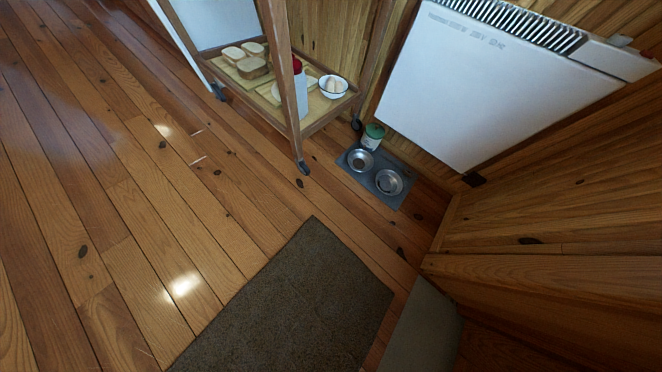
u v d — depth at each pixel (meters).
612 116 0.360
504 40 0.335
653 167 0.277
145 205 0.577
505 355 0.397
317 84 0.706
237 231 0.576
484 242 0.459
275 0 0.234
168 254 0.516
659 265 0.198
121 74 0.876
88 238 0.508
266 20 0.257
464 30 0.362
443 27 0.381
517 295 0.329
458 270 0.444
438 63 0.431
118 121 0.730
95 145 0.660
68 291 0.445
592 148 0.389
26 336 0.397
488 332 0.457
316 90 0.707
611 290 0.214
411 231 0.666
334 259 0.568
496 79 0.379
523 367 0.361
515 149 0.513
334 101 0.687
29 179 0.567
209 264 0.518
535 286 0.287
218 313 0.465
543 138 0.458
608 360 0.270
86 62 0.884
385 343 0.483
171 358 0.412
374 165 0.805
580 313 0.257
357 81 0.741
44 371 0.376
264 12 0.249
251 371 0.414
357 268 0.564
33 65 0.822
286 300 0.494
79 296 0.443
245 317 0.463
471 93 0.426
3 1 1.052
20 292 0.432
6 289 0.431
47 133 0.657
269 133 0.817
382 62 0.612
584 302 0.240
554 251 0.310
